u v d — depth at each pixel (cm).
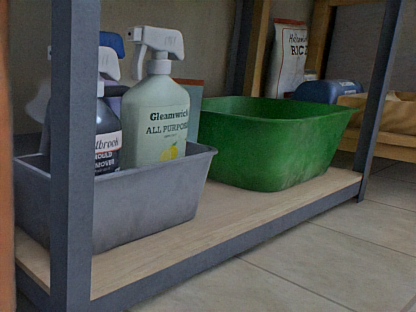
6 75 10.4
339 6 119.6
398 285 51.1
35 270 43.2
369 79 115.7
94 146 34.8
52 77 33.9
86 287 38.1
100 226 44.9
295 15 115.9
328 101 92.9
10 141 11.2
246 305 46.8
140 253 47.1
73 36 31.0
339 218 72.0
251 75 101.5
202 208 61.1
